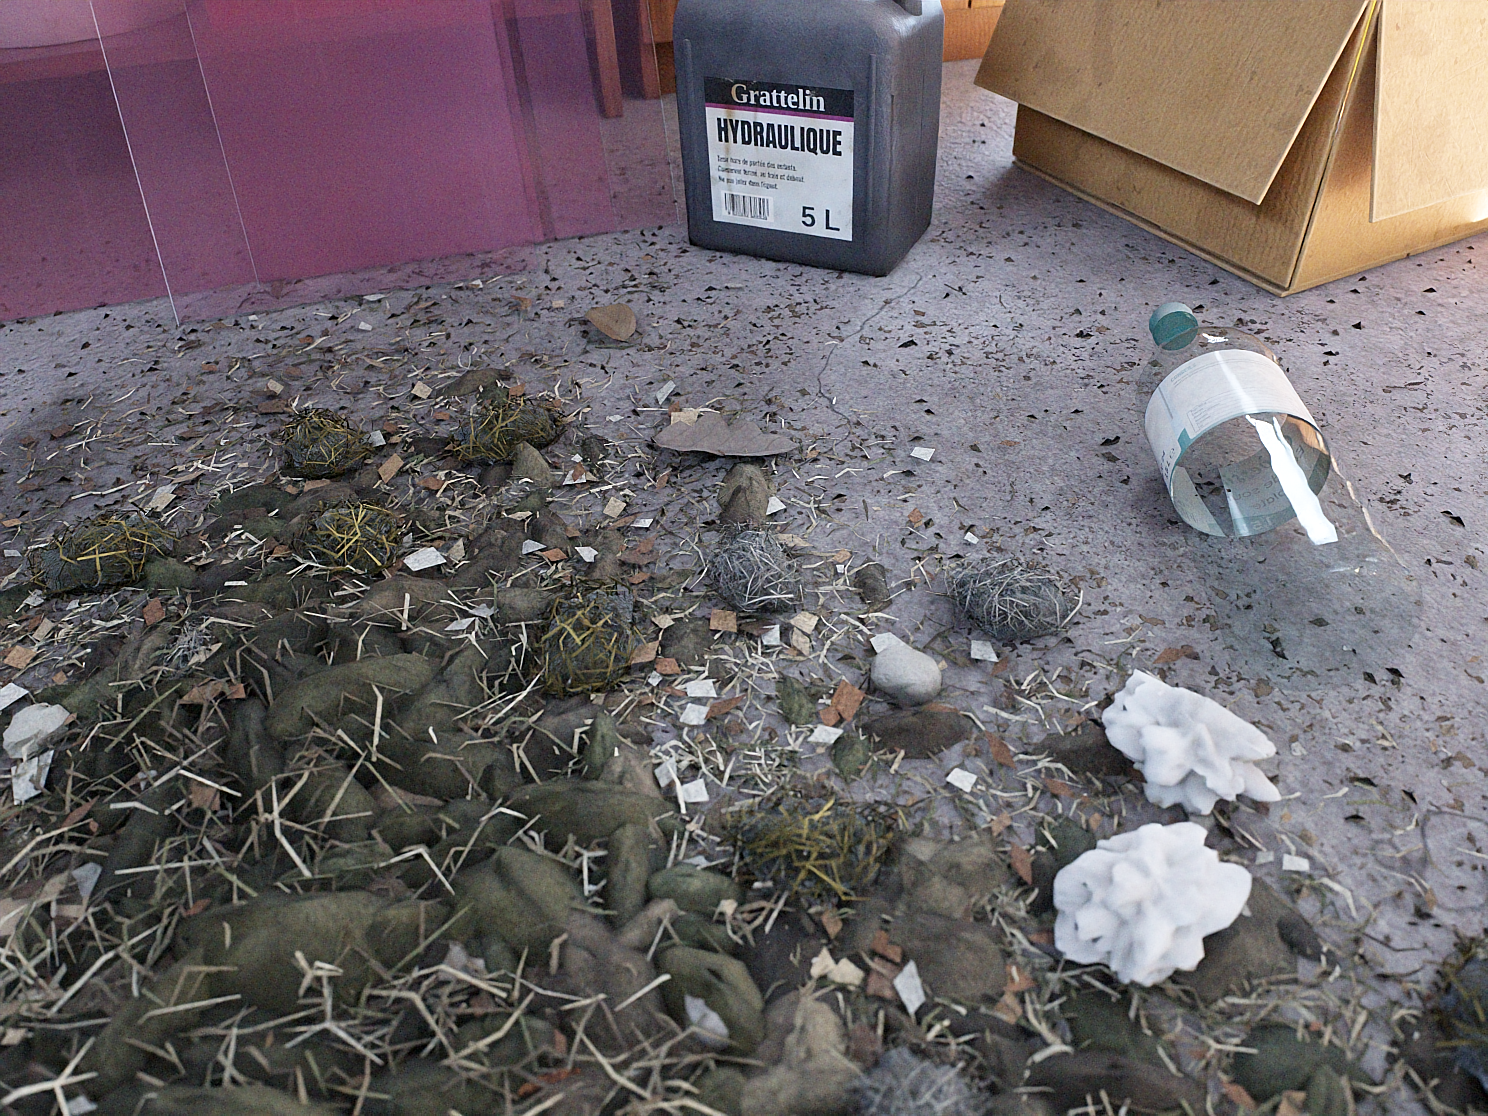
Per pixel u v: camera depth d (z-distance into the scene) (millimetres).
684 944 414
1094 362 750
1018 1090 366
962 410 709
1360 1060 369
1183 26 782
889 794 471
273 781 451
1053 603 525
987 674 524
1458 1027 368
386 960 406
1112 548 593
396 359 802
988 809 463
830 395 731
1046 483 643
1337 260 805
